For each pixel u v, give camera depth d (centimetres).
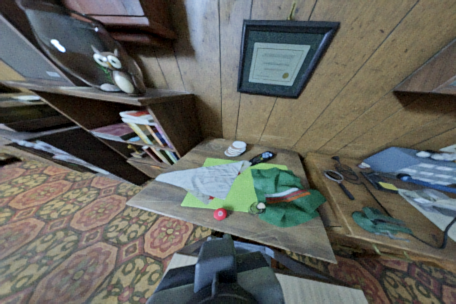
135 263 63.2
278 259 48.0
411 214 35.0
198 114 61.7
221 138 74.2
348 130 49.5
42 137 48.3
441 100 34.7
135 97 31.2
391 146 51.1
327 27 27.5
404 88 32.0
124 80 27.9
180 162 47.8
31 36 27.8
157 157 76.7
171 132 46.6
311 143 60.3
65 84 37.0
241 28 31.8
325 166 52.9
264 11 28.5
